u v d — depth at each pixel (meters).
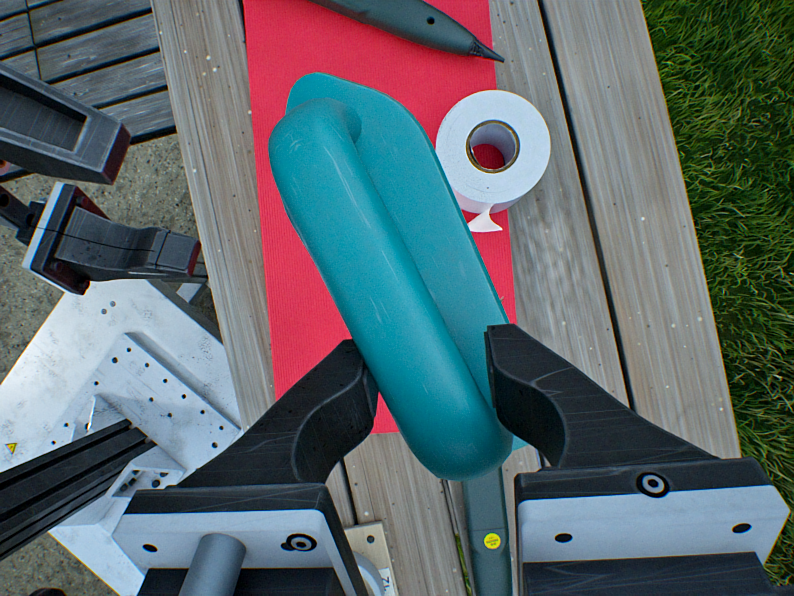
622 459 0.099
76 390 0.718
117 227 0.247
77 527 0.723
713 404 0.404
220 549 0.088
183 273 0.233
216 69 0.431
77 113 0.143
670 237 0.404
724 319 1.099
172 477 0.690
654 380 0.408
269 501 0.094
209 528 0.091
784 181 1.060
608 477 0.086
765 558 0.084
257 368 0.434
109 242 0.245
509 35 0.411
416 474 0.425
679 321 0.405
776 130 1.081
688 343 0.405
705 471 0.083
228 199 0.433
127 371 0.701
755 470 0.082
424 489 0.424
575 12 0.406
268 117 0.424
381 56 0.415
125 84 1.185
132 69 1.183
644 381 0.408
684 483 0.082
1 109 0.138
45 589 0.106
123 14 1.182
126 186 1.197
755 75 1.054
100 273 0.250
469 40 0.390
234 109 0.431
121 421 0.688
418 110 0.414
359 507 0.429
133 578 0.718
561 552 0.086
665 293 0.406
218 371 0.700
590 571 0.085
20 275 1.225
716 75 1.089
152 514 0.096
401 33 0.396
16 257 1.225
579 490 0.085
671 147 0.403
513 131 0.359
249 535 0.090
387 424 0.421
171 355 0.705
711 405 0.404
